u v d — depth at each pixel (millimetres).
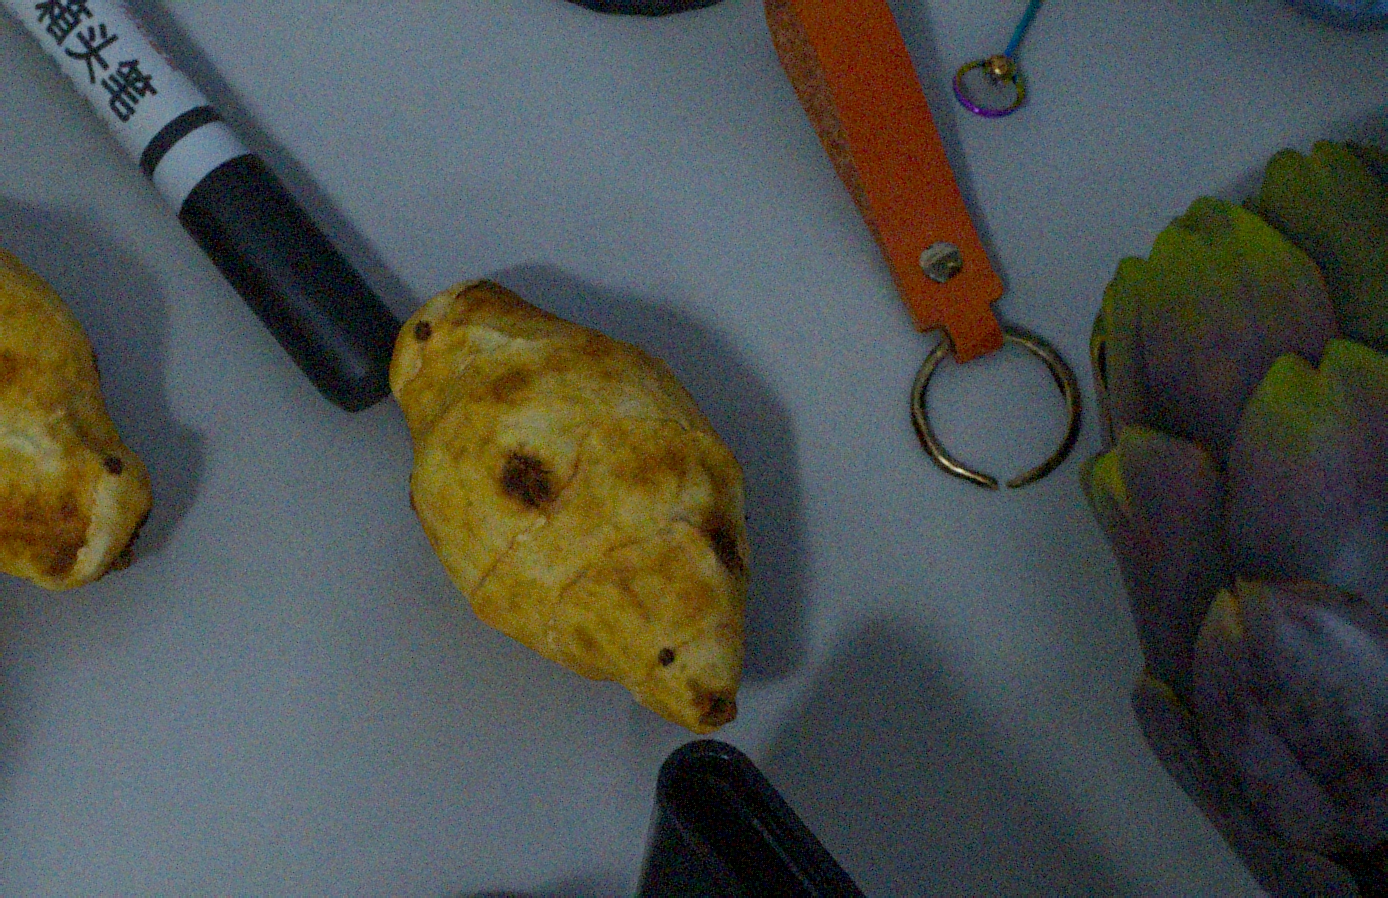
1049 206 684
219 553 658
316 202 682
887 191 673
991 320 669
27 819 640
